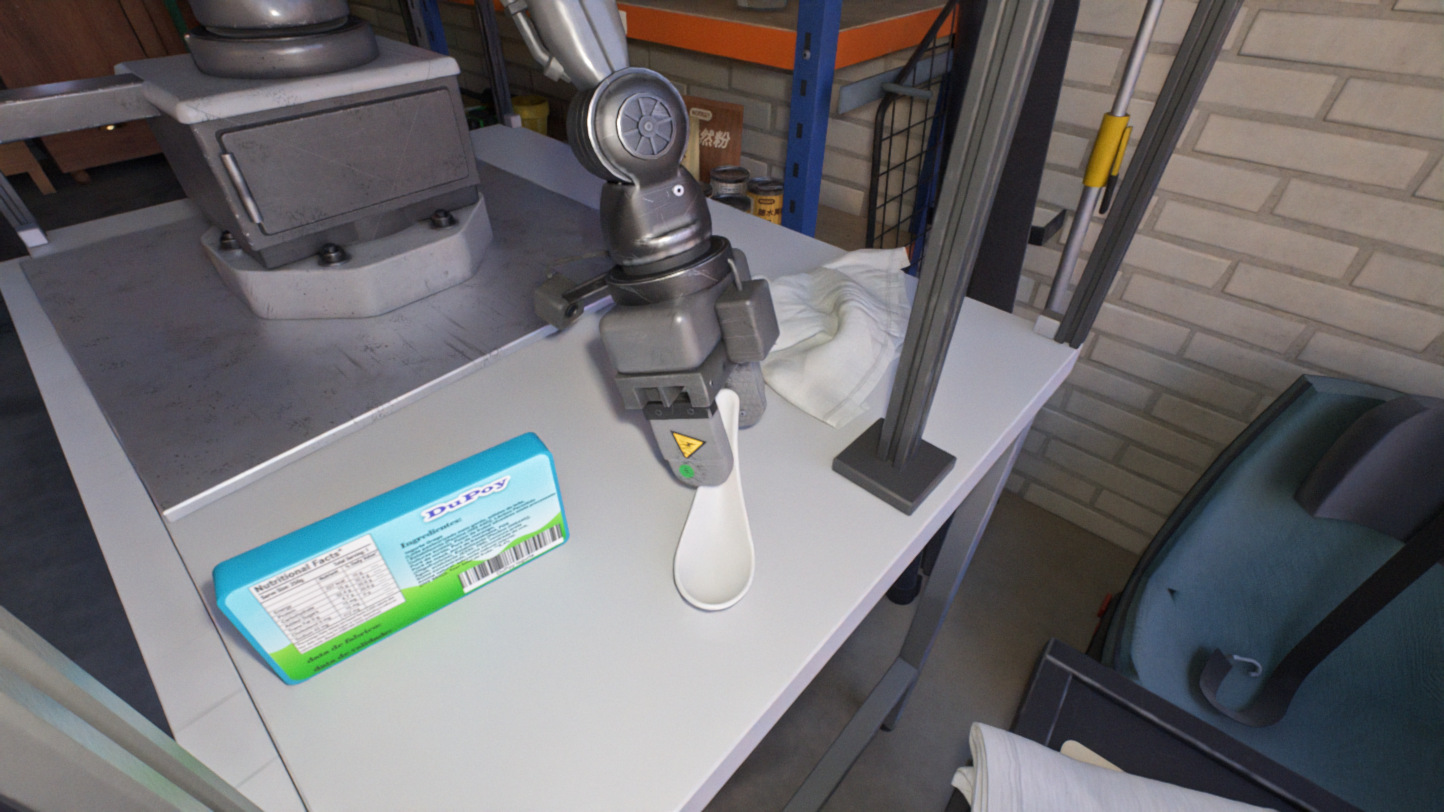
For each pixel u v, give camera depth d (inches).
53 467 56.47
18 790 2.74
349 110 19.34
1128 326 42.73
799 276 23.19
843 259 25.20
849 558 14.48
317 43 18.40
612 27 10.84
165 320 20.98
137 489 15.96
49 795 2.84
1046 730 19.83
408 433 17.52
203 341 20.07
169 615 13.28
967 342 21.36
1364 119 31.04
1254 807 17.87
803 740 39.39
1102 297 19.91
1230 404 40.98
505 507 12.91
